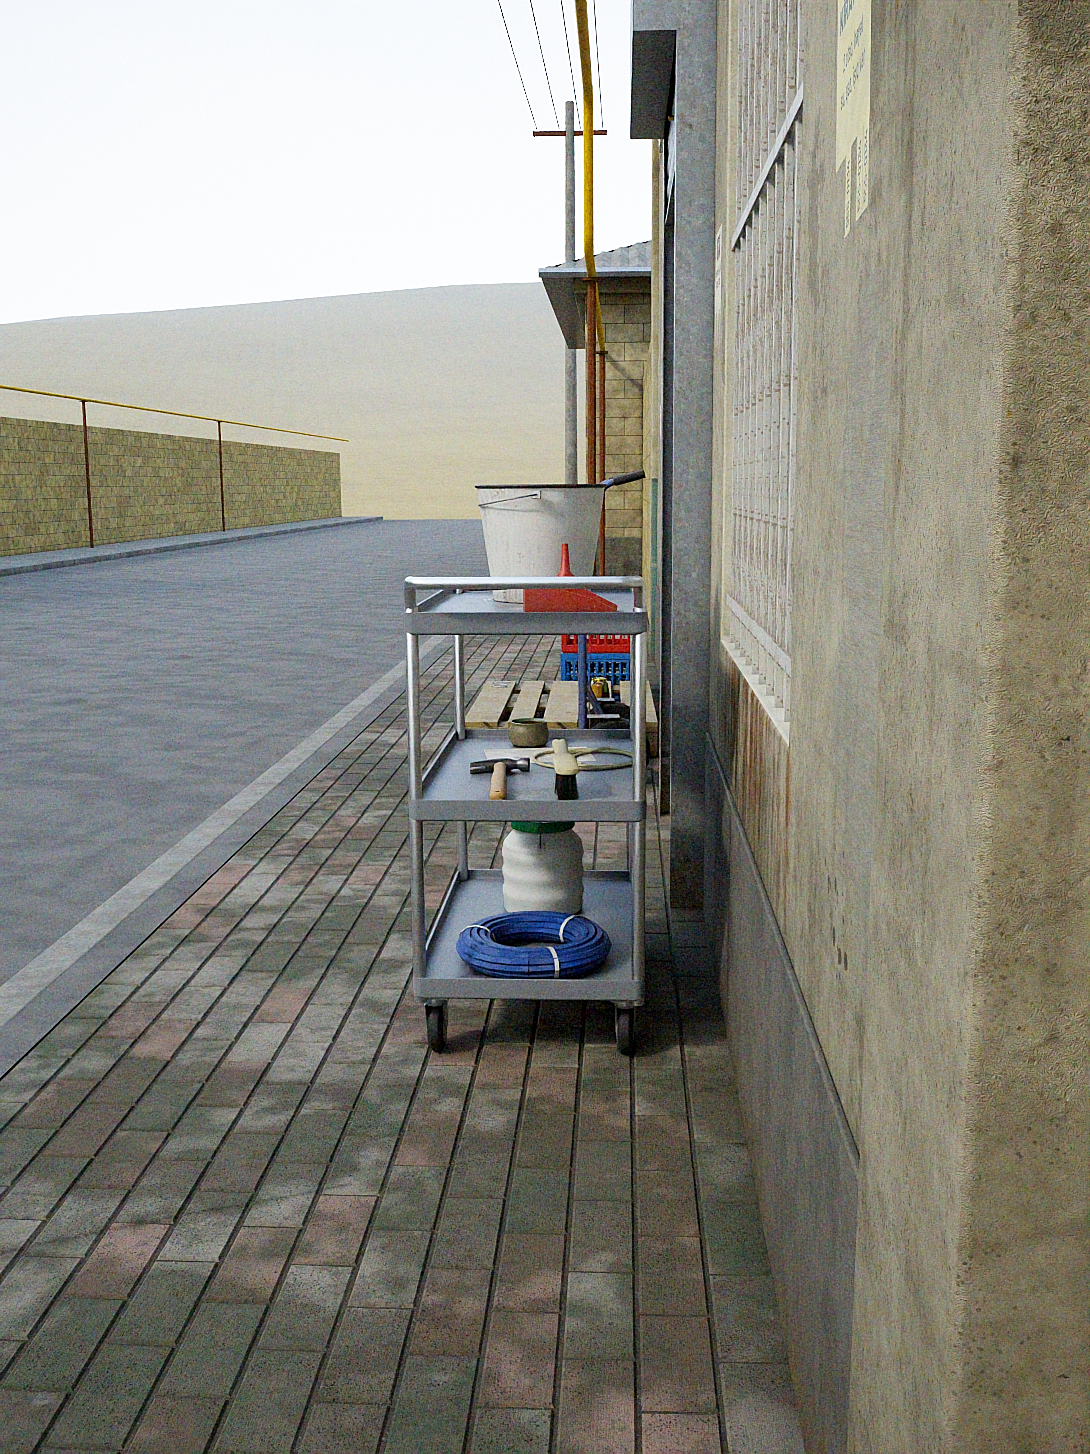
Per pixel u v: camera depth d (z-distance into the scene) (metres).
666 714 4.611
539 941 2.899
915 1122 0.858
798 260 1.925
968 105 0.728
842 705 1.398
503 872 3.089
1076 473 0.678
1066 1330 0.759
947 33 0.774
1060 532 0.683
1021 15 0.644
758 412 2.468
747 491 2.748
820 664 1.553
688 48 3.250
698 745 3.545
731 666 2.803
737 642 2.932
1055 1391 0.766
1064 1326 0.759
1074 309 0.664
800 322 1.727
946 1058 0.777
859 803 1.296
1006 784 0.707
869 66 1.236
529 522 2.870
